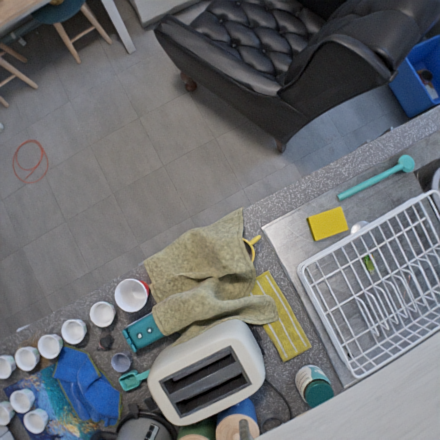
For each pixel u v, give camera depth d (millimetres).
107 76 1959
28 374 986
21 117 1961
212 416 970
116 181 1929
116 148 1937
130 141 1937
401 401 348
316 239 953
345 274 977
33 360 979
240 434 379
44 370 985
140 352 983
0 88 1974
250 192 1910
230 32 1473
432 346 414
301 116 1273
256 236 914
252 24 1498
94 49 1969
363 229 909
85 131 1946
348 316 973
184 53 1307
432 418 294
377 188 988
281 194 995
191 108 1938
